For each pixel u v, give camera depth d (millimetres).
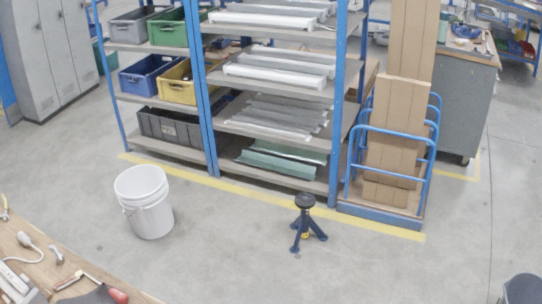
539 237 1983
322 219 2293
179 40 2196
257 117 2443
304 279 1934
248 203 2434
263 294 1865
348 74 2186
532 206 2226
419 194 2284
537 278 1455
